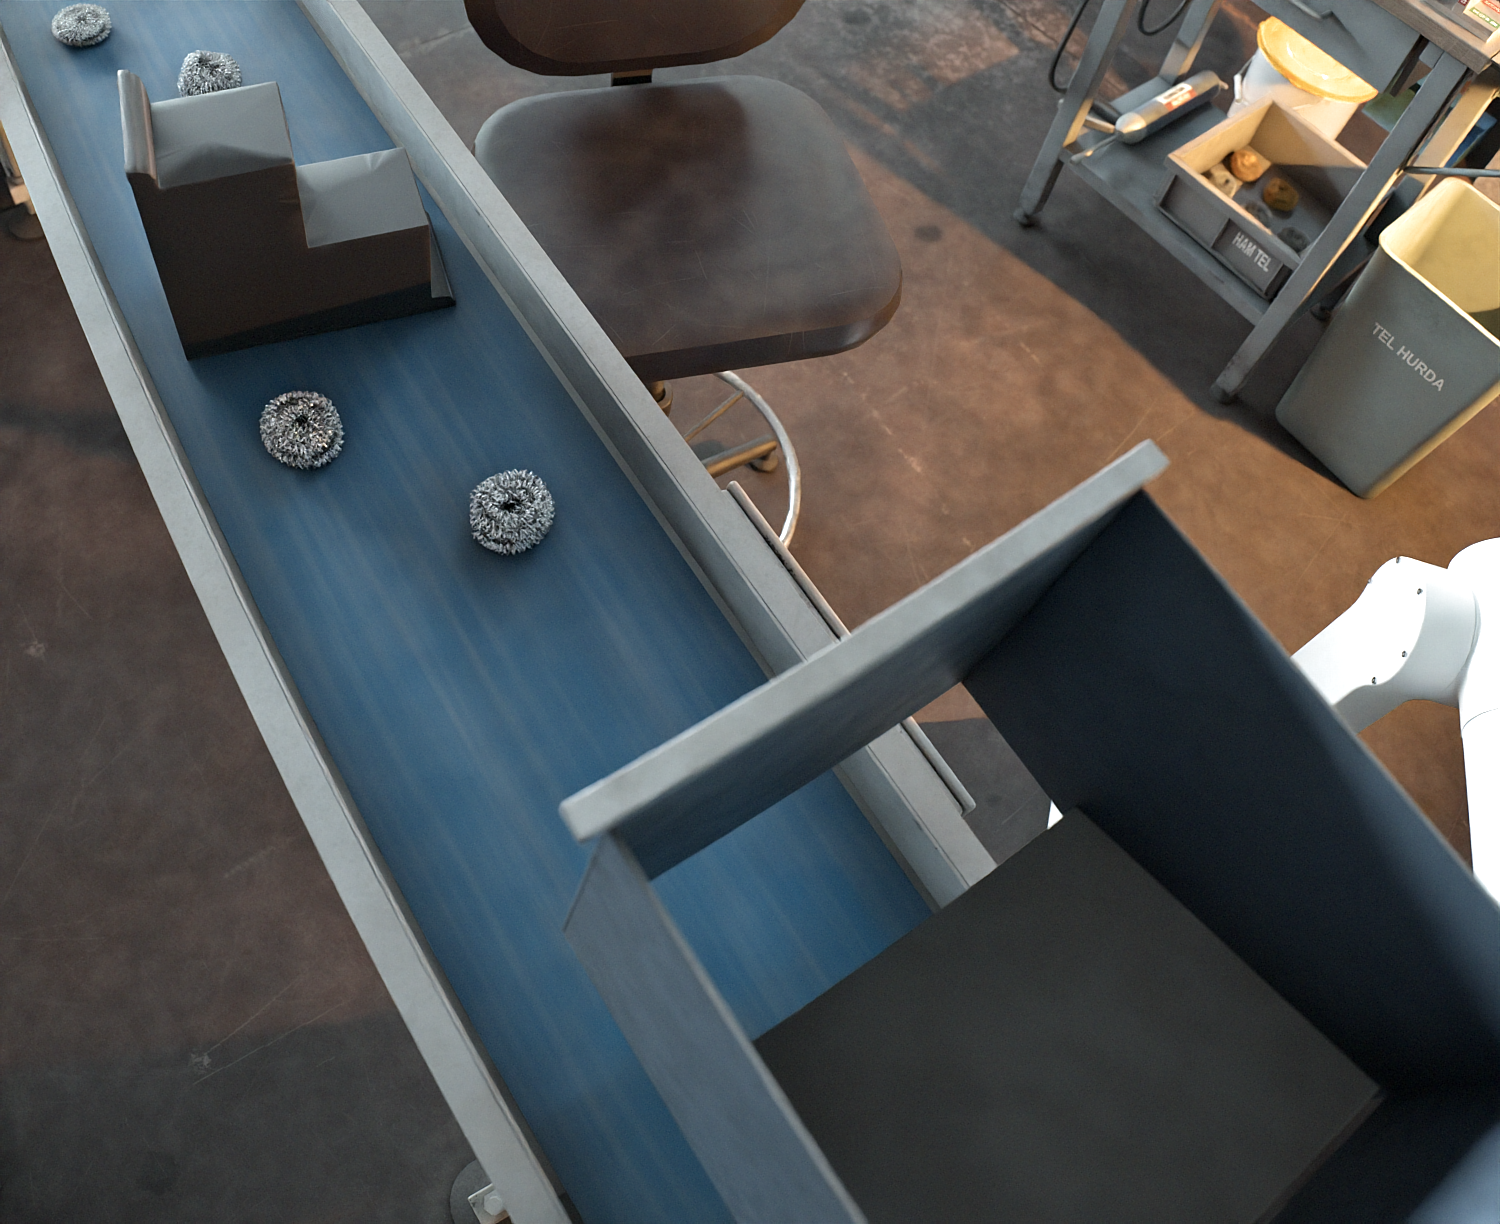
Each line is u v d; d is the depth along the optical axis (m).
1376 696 0.898
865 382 2.072
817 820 0.786
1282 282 1.890
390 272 0.973
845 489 1.934
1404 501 1.925
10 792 1.576
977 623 0.557
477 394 0.984
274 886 1.516
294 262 0.928
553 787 0.794
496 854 0.765
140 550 1.829
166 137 0.851
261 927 1.481
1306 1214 0.450
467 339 1.017
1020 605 0.603
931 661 0.568
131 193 1.099
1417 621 0.839
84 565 1.808
